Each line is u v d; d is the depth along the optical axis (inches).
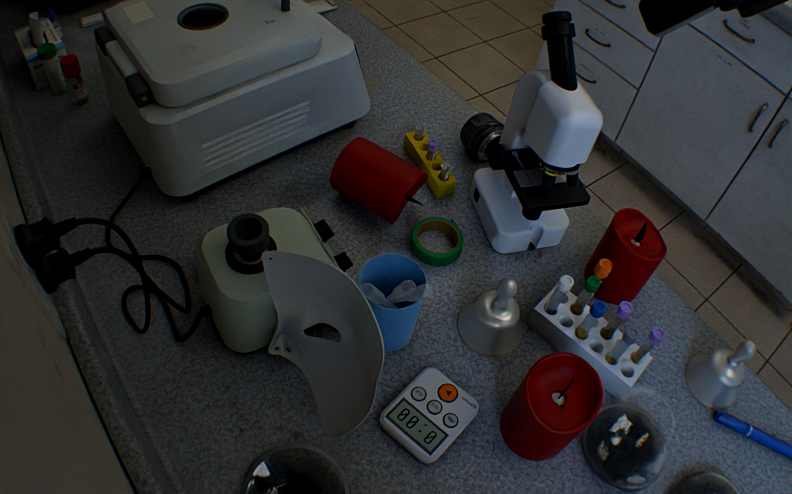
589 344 24.62
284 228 23.70
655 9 10.93
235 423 22.18
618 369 23.97
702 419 24.18
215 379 23.23
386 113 34.60
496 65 100.53
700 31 64.97
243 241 21.23
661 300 28.16
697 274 75.87
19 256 15.99
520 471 22.17
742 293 74.63
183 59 24.55
